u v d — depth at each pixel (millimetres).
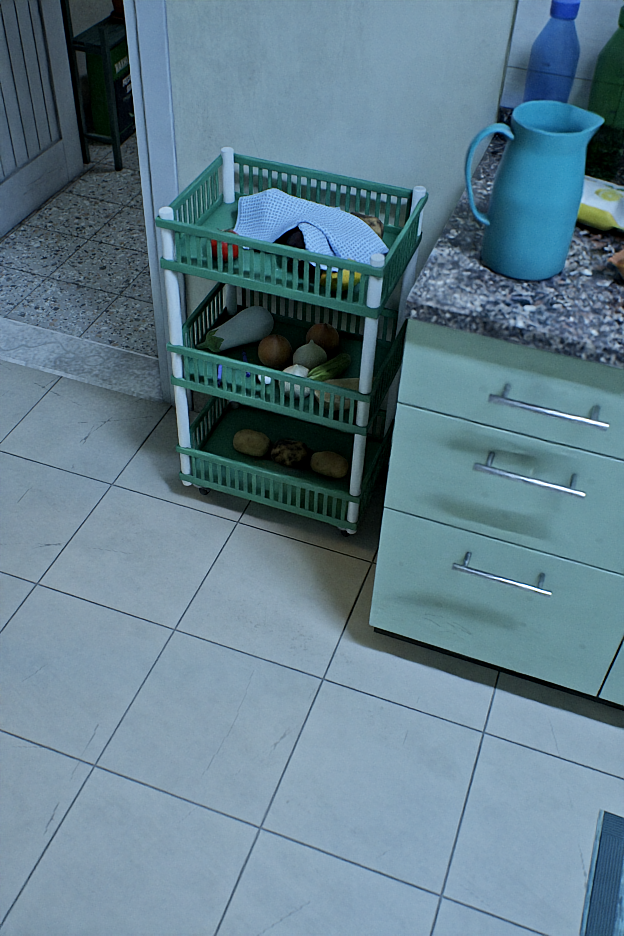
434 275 1330
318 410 1890
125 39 3400
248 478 2138
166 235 1695
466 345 1318
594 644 1633
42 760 1709
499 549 1561
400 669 1885
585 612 1588
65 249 2996
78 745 1734
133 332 2684
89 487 2223
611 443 1341
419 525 1590
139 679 1843
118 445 2334
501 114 1658
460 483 1494
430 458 1481
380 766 1728
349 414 1824
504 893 1568
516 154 1229
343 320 2092
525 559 1555
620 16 1409
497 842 1632
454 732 1786
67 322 2707
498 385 1344
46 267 2915
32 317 2718
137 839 1610
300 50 1723
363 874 1582
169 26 1781
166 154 1954
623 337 1237
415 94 1702
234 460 2179
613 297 1307
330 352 2007
